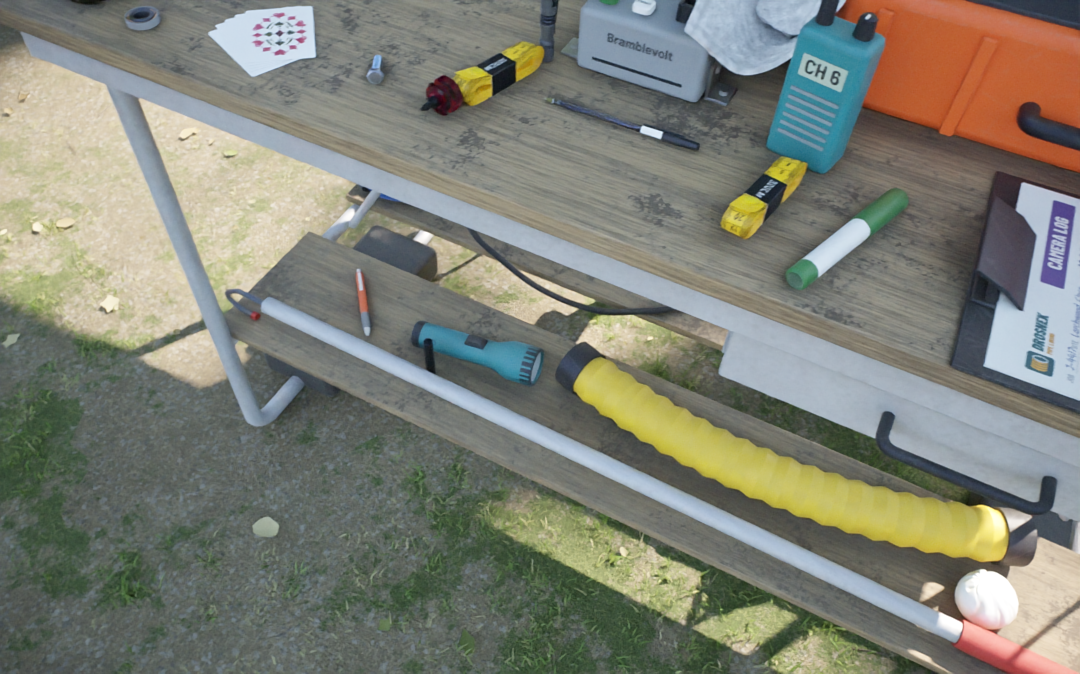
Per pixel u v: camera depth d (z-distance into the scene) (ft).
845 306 1.999
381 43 2.632
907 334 1.950
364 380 3.980
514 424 3.671
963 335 1.936
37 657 3.993
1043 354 1.900
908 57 2.294
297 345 4.099
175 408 4.889
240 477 4.621
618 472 3.547
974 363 1.885
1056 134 2.163
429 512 4.494
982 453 2.131
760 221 2.144
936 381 1.943
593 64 2.528
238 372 4.319
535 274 4.476
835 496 3.421
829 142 2.202
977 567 3.476
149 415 4.854
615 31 2.416
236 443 4.754
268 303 4.005
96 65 2.727
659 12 2.408
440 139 2.346
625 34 2.407
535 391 3.968
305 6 2.742
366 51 2.603
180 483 4.588
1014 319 1.963
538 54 2.530
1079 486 2.056
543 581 4.286
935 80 2.303
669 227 2.151
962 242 2.146
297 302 4.270
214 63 2.541
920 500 3.436
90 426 4.797
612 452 3.771
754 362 2.294
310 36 2.634
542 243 2.305
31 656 3.995
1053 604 3.386
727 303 2.132
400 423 4.868
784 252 2.106
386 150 2.310
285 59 2.553
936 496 3.678
